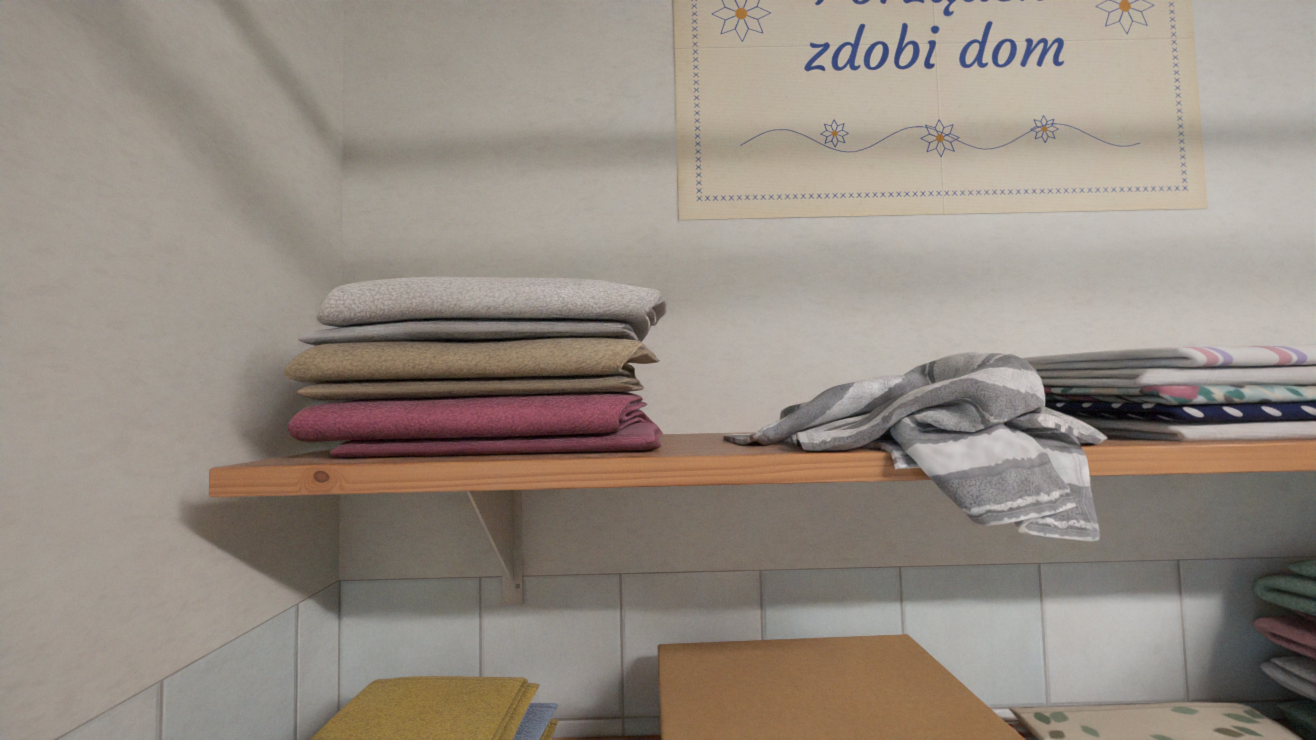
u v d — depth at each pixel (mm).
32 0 338
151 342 411
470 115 668
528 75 671
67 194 355
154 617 409
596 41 673
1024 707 632
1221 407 412
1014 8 675
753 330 655
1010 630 637
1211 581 641
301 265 584
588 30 674
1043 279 659
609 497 643
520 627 635
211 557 461
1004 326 656
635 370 652
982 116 668
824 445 398
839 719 450
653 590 638
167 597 420
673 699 485
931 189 663
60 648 345
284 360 555
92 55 373
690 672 532
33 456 333
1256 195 666
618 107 669
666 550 640
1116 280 659
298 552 569
